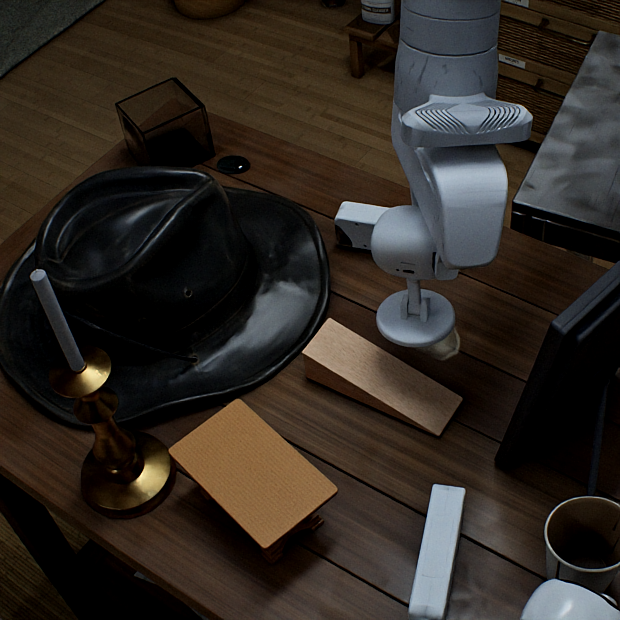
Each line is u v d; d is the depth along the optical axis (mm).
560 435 853
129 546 817
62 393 730
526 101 2072
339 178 1097
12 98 2522
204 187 908
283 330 952
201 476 783
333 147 2258
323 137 2285
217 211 924
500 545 789
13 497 1165
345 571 788
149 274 879
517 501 815
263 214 1036
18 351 961
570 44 1895
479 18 641
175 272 902
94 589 1365
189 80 2488
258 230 1021
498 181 662
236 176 1115
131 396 918
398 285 984
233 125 1177
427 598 716
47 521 1246
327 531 813
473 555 786
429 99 675
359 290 985
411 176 770
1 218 2206
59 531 1278
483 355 918
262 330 951
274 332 950
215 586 787
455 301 964
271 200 1064
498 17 658
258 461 788
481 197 661
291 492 767
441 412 872
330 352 891
